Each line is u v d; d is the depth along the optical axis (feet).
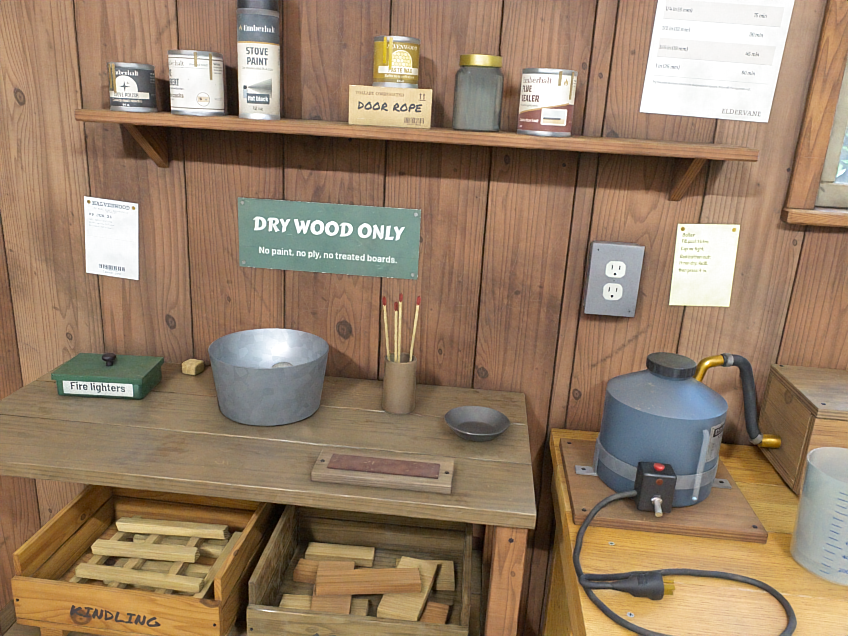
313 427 3.778
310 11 3.876
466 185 4.076
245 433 3.670
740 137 3.855
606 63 3.809
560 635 4.686
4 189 4.357
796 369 3.910
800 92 3.759
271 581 3.919
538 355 4.341
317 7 3.867
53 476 3.271
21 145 4.262
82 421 3.705
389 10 3.836
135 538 4.419
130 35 4.008
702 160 3.552
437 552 4.508
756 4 3.649
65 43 4.056
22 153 4.277
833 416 3.396
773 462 3.843
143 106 3.802
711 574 3.080
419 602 3.896
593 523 3.415
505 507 3.126
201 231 4.314
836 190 3.981
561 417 4.449
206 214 4.279
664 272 4.115
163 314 4.504
